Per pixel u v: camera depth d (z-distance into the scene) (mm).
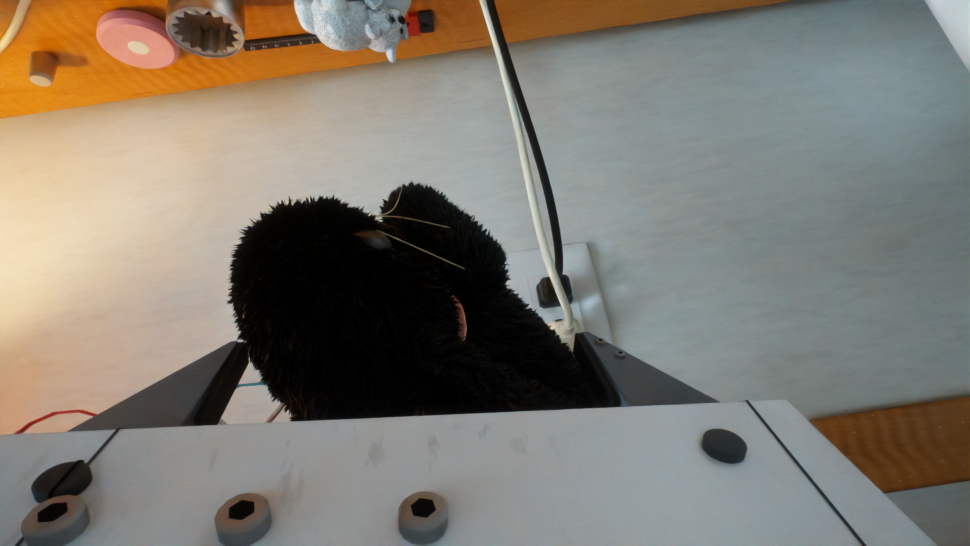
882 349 381
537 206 328
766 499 72
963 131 441
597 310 397
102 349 412
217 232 444
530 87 480
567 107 470
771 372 379
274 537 64
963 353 377
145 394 117
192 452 76
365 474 73
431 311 132
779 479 76
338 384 121
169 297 425
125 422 107
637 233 423
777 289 401
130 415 110
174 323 417
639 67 482
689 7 461
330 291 124
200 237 443
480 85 484
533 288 404
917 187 425
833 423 348
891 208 419
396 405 131
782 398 372
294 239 130
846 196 425
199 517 66
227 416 388
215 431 80
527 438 81
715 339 390
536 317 176
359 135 471
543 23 454
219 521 62
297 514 67
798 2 499
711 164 442
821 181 431
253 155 470
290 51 444
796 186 431
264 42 428
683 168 442
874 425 346
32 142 488
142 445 77
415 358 122
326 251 126
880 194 424
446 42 459
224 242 440
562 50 493
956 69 463
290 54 447
